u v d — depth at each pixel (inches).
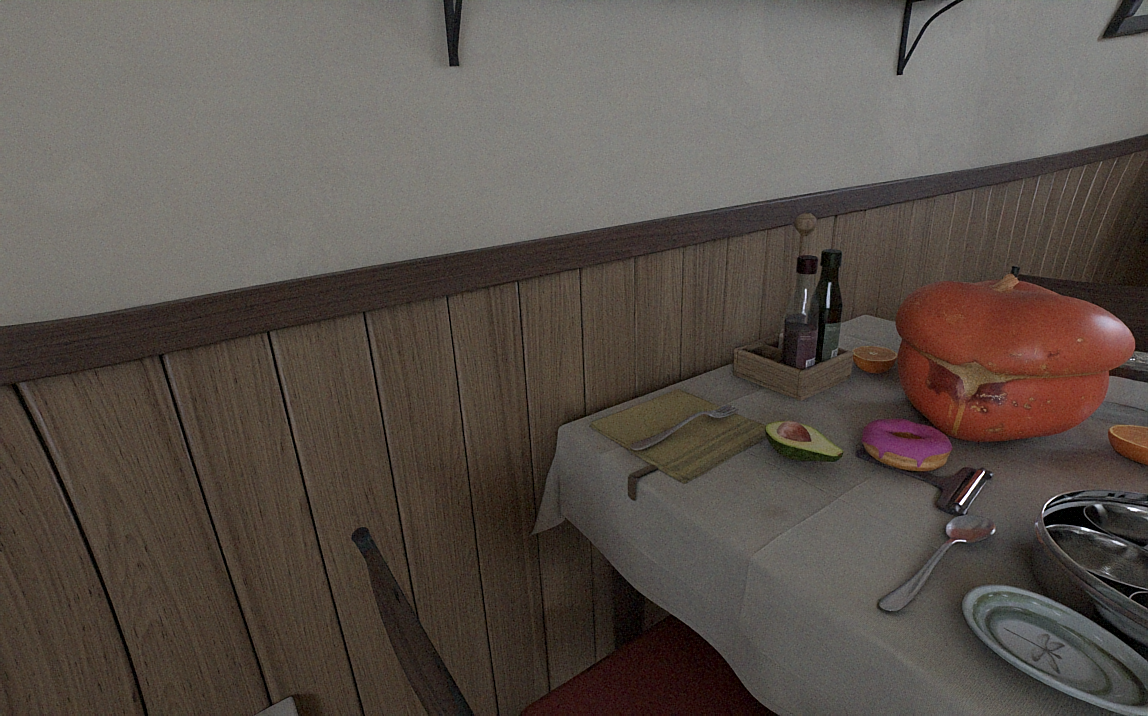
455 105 28.22
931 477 28.29
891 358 39.29
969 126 57.56
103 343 22.10
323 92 24.84
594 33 31.39
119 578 25.33
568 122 31.95
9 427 22.08
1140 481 27.99
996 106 59.60
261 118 23.79
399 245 28.49
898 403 35.96
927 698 18.74
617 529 31.51
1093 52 67.22
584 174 33.42
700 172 38.48
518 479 36.71
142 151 21.84
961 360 28.79
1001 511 25.92
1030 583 22.06
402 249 28.62
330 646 32.22
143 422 24.25
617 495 31.16
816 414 35.13
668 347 41.30
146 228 22.54
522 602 39.75
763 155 41.47
